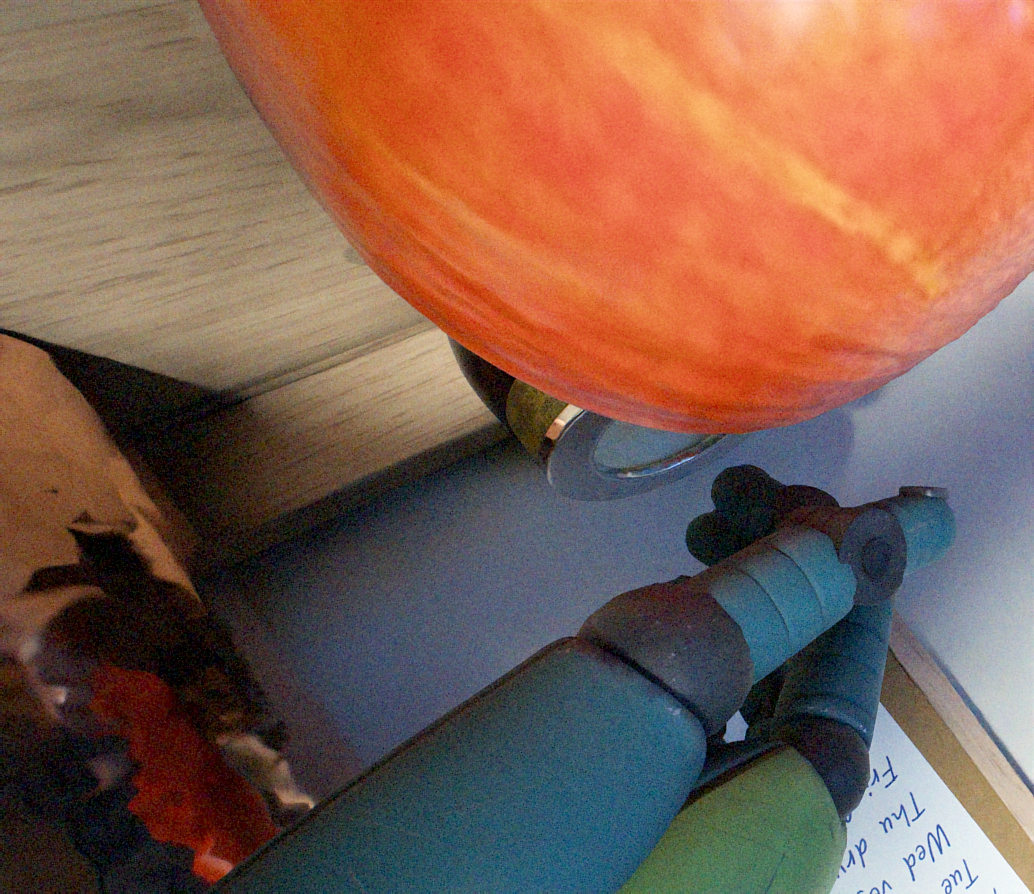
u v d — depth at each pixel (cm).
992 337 33.9
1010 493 32.2
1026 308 35.0
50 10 12.8
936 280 8.8
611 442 23.1
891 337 9.5
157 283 17.8
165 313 18.5
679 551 27.0
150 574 15.9
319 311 21.3
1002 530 31.6
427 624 23.8
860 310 8.6
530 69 5.9
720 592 8.7
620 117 6.1
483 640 24.2
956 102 6.8
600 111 6.1
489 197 6.8
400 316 23.3
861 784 9.7
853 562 10.4
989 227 8.4
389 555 23.9
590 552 26.0
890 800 25.8
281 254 19.1
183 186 16.4
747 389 9.6
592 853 6.4
